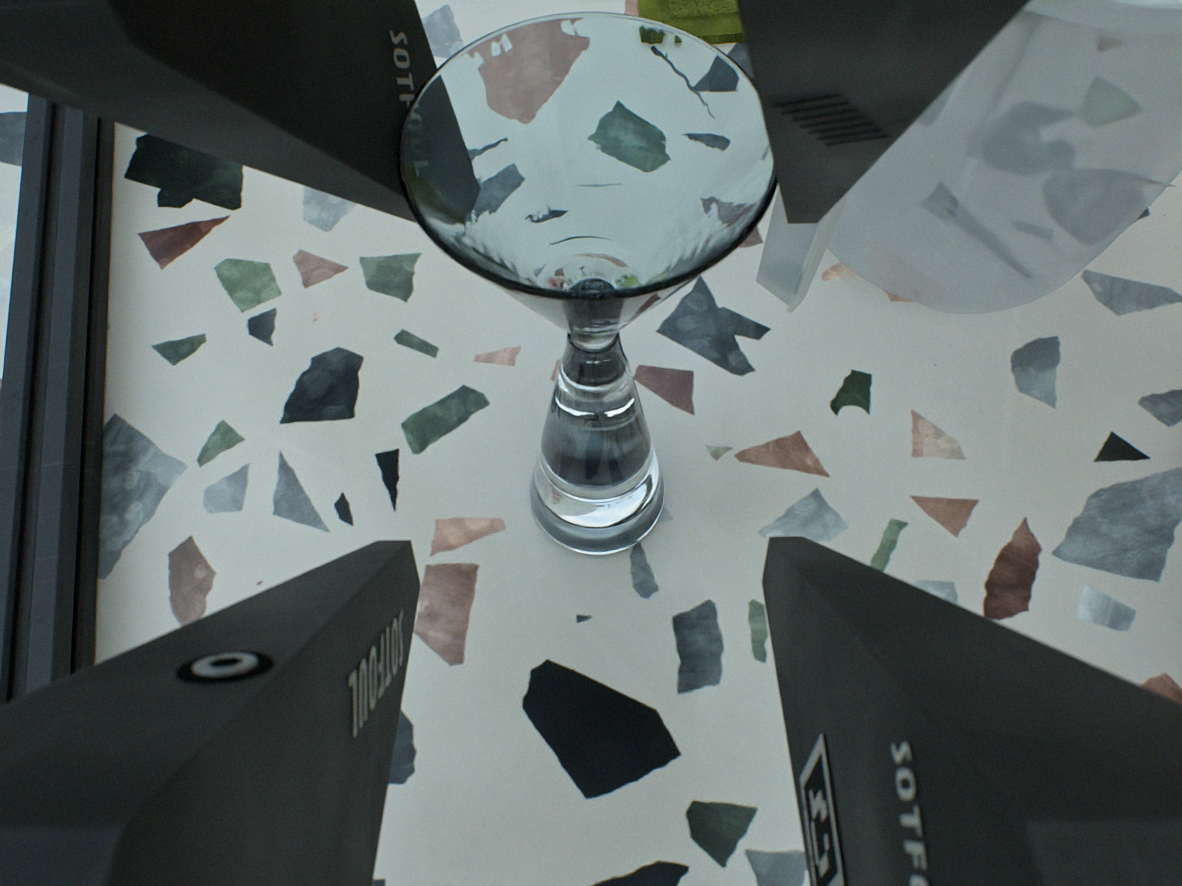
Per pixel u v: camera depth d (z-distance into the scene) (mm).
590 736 249
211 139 129
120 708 79
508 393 293
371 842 121
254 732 81
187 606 265
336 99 136
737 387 293
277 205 325
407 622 144
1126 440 283
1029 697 79
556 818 240
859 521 274
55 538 252
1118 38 192
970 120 223
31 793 64
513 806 242
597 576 267
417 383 295
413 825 240
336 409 291
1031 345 298
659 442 285
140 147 337
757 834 238
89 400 284
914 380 293
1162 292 306
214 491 280
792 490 278
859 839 96
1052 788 63
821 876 112
